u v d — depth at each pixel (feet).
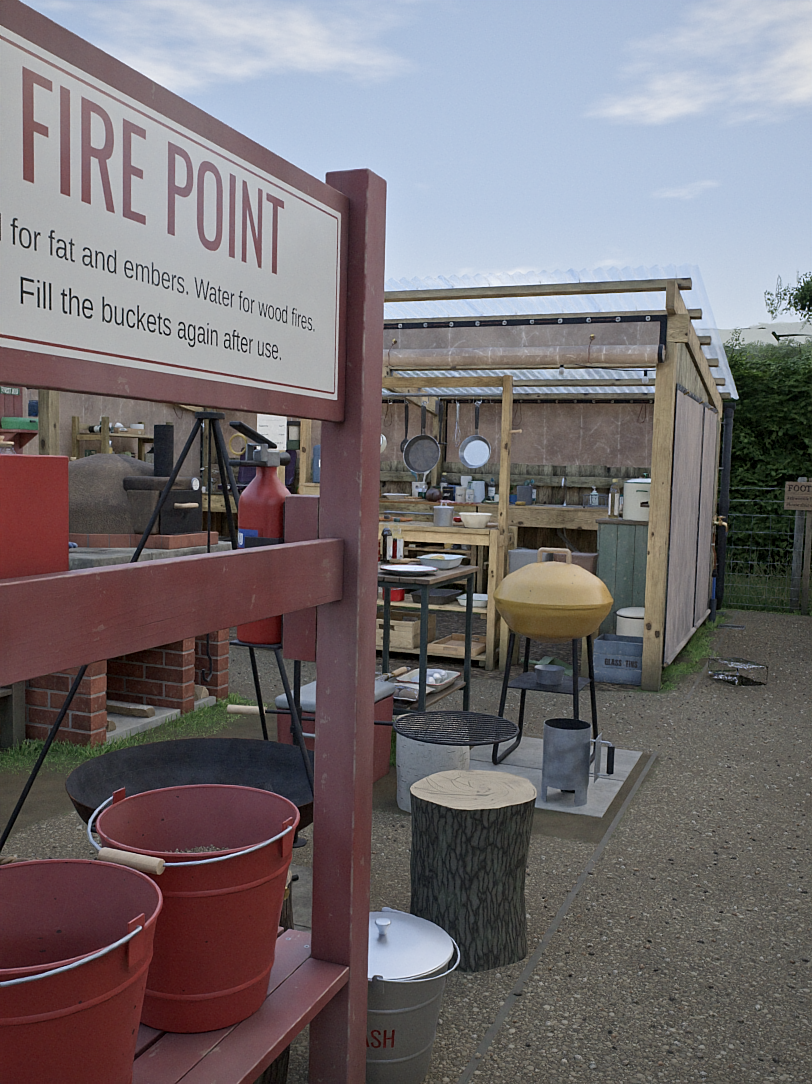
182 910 4.219
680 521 19.463
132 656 15.632
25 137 2.801
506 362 18.413
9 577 2.942
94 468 14.961
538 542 28.796
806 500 28.178
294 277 4.258
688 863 10.144
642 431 27.567
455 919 7.874
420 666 13.030
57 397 17.152
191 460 31.994
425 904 8.050
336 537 4.858
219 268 3.730
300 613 4.970
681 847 10.572
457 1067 6.593
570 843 10.604
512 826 7.903
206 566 3.747
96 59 3.053
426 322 19.201
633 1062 6.700
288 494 5.080
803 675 19.881
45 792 11.781
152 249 3.355
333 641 4.904
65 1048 3.322
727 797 12.249
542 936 8.474
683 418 18.995
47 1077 3.314
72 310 3.015
